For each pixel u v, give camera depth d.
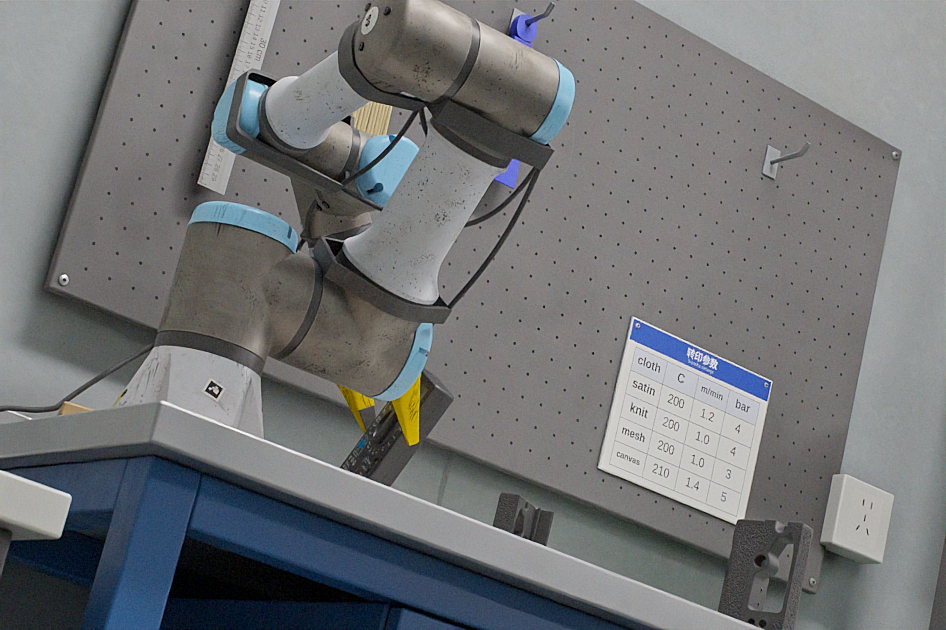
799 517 2.466
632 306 2.358
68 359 2.010
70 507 1.540
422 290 1.750
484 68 1.673
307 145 1.804
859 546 2.487
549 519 1.998
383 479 1.964
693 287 2.410
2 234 1.985
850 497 2.486
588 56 2.358
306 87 1.757
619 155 2.369
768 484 2.445
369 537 1.546
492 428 2.235
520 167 2.290
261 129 1.805
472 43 1.669
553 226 2.307
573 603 1.628
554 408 2.283
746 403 2.433
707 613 1.679
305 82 1.760
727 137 2.463
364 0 2.198
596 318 2.327
